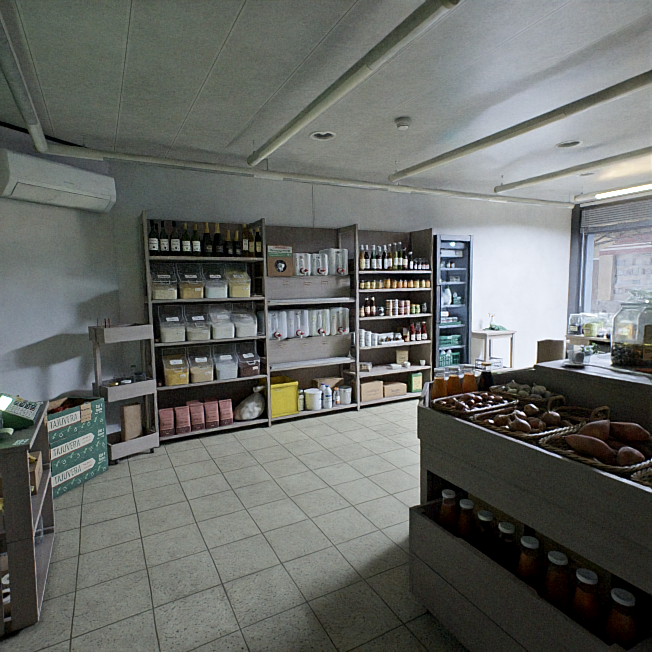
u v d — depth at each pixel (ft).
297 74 7.876
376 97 8.891
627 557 3.883
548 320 22.205
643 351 6.358
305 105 9.212
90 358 12.161
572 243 22.380
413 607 6.188
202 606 6.286
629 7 6.286
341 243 16.113
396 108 9.465
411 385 16.865
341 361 15.034
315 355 15.012
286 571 6.981
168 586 6.716
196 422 12.901
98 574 7.051
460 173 15.207
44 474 7.729
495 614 4.778
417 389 16.951
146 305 13.040
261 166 13.810
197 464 11.185
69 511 9.035
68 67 7.606
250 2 5.911
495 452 5.024
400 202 17.359
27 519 5.843
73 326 11.702
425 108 9.505
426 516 5.780
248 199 14.473
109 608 6.314
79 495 9.707
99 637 5.816
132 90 8.459
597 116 10.311
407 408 15.787
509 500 4.947
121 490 9.878
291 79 8.060
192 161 11.933
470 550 5.054
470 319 17.545
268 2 5.914
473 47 7.133
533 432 5.154
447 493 5.879
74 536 8.132
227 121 10.038
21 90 7.218
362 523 8.307
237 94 8.651
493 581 4.767
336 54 7.230
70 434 9.946
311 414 15.252
